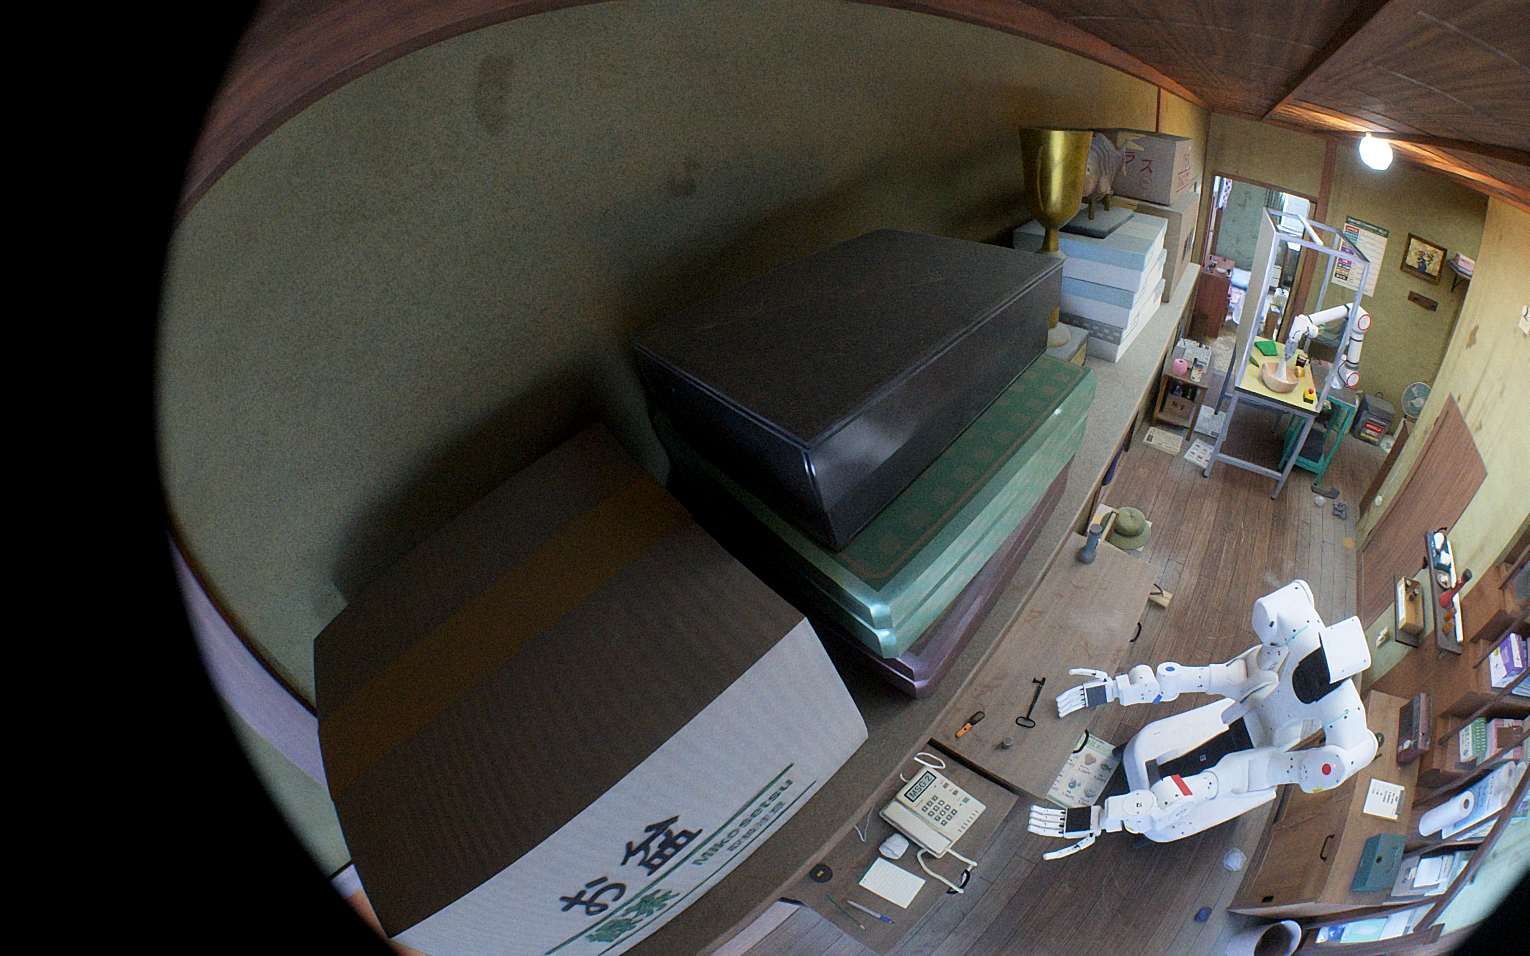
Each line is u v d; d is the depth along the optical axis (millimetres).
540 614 149
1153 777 1321
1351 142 2358
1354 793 702
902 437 220
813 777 202
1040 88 673
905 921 681
